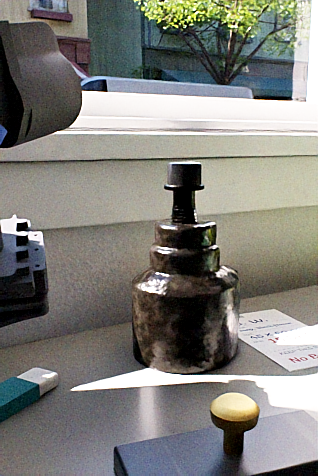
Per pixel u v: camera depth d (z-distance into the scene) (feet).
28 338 1.590
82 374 1.196
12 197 1.439
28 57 0.925
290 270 2.124
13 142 0.930
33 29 0.931
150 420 0.999
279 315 1.590
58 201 1.510
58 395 1.098
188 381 1.161
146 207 1.666
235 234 1.938
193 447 0.829
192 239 1.183
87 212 1.564
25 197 1.458
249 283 2.021
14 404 1.018
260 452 0.816
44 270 0.921
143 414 1.021
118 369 1.222
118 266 1.706
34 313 0.930
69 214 1.535
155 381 1.161
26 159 1.391
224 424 0.782
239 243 1.956
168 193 1.699
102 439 0.936
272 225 2.026
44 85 0.923
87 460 0.874
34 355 1.302
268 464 0.786
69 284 1.627
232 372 1.205
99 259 1.665
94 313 1.693
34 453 0.894
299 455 0.808
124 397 1.089
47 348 1.346
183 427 0.975
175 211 1.219
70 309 1.645
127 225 1.695
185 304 1.155
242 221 1.944
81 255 1.630
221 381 1.160
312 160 2.008
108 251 1.677
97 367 1.233
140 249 1.737
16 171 1.432
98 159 1.507
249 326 1.496
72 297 1.641
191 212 1.213
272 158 1.902
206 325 1.176
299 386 1.136
